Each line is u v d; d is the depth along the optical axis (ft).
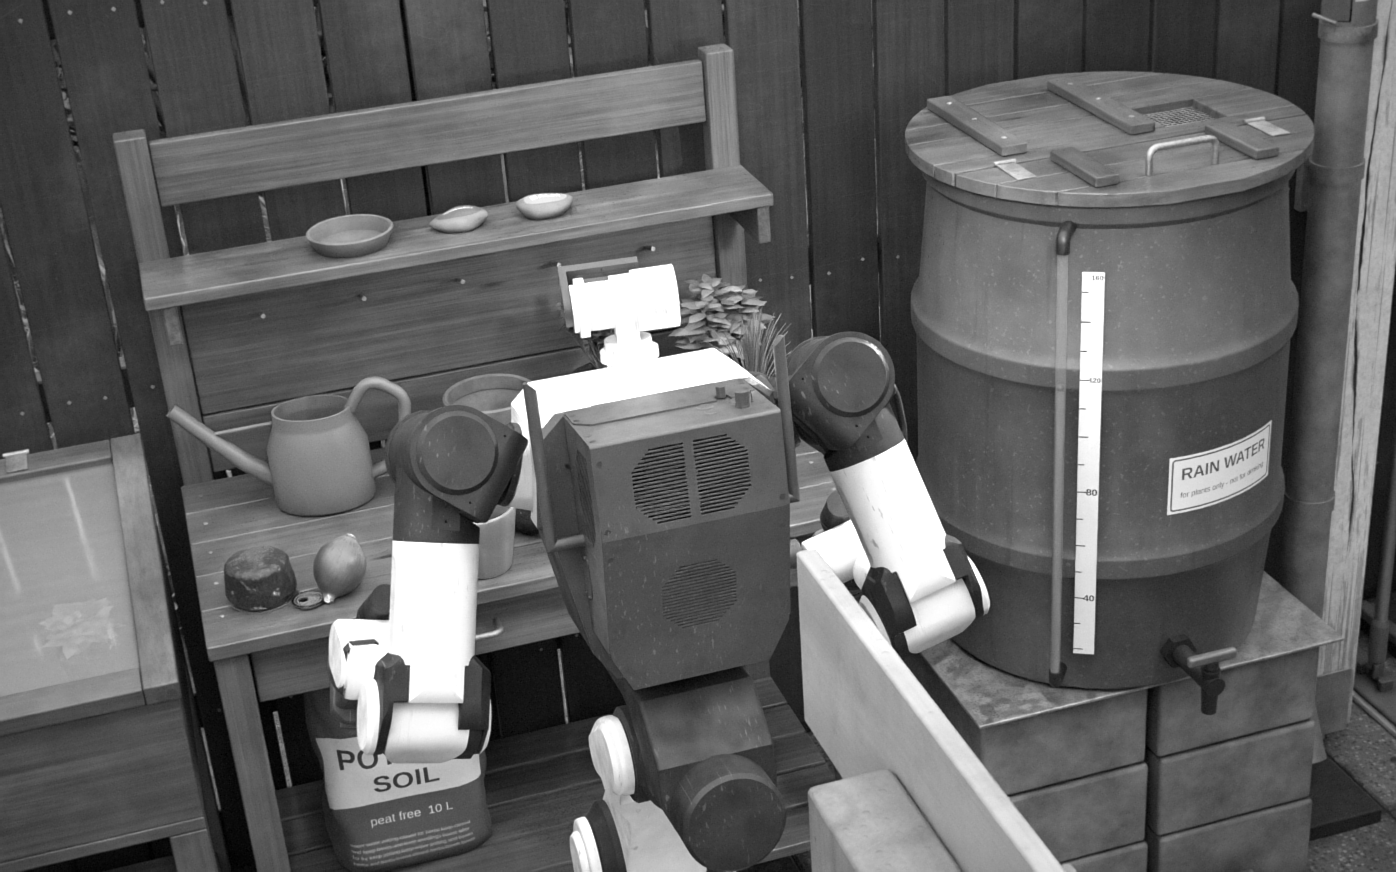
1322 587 10.720
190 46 9.252
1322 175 9.662
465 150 9.522
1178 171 8.578
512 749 10.783
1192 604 9.435
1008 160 8.809
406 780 9.638
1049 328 8.813
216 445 9.267
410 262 9.084
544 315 10.006
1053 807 9.890
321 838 10.177
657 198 9.538
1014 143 8.915
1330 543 10.950
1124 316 8.700
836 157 10.499
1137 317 8.699
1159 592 9.335
